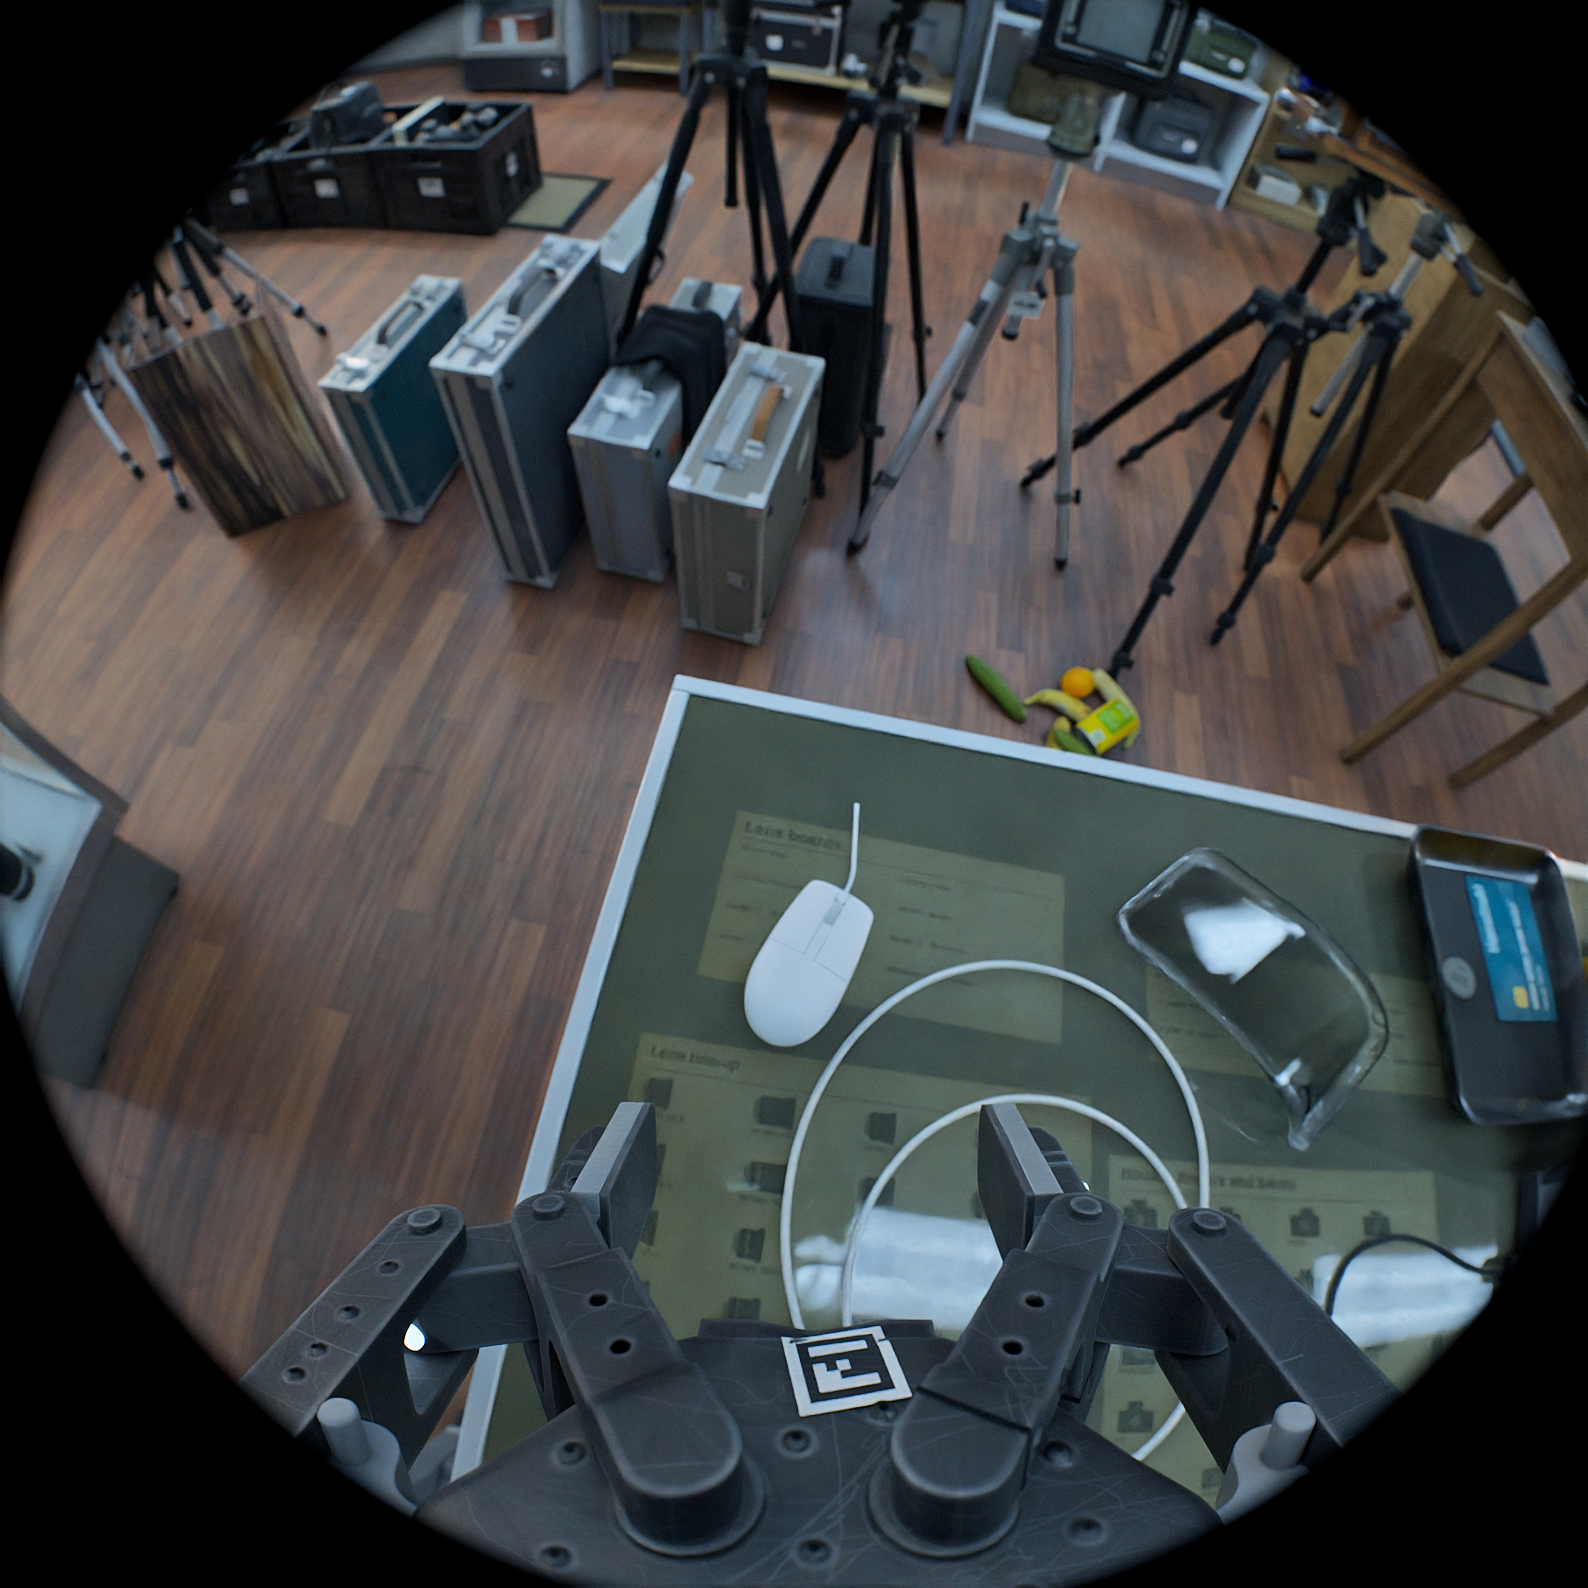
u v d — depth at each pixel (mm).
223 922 1167
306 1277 943
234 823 1250
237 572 1511
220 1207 965
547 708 1433
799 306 1526
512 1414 243
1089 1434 71
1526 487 1454
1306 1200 308
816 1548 57
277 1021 1107
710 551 1339
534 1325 105
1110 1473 65
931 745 402
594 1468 66
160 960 1121
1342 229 1014
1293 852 395
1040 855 377
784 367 1415
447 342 1530
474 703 1421
